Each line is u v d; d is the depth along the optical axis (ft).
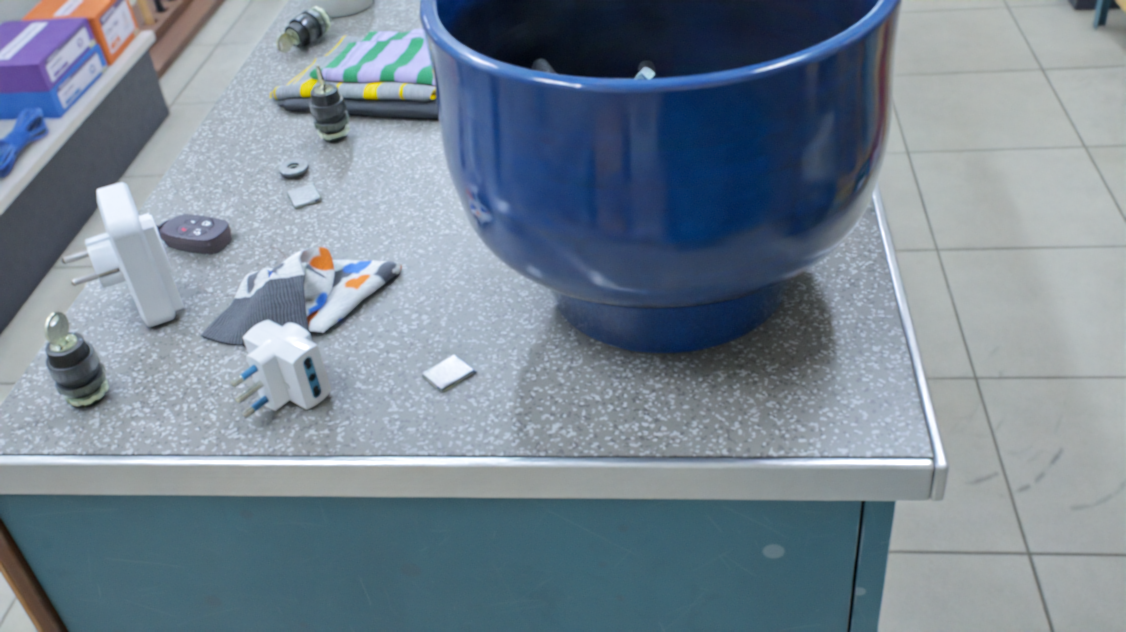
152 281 2.499
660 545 2.254
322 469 2.181
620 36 2.627
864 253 2.557
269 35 3.879
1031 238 7.569
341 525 2.308
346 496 2.250
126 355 2.504
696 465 2.083
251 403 2.335
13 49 8.522
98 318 2.628
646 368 2.309
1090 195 7.908
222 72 10.912
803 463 2.060
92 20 9.004
